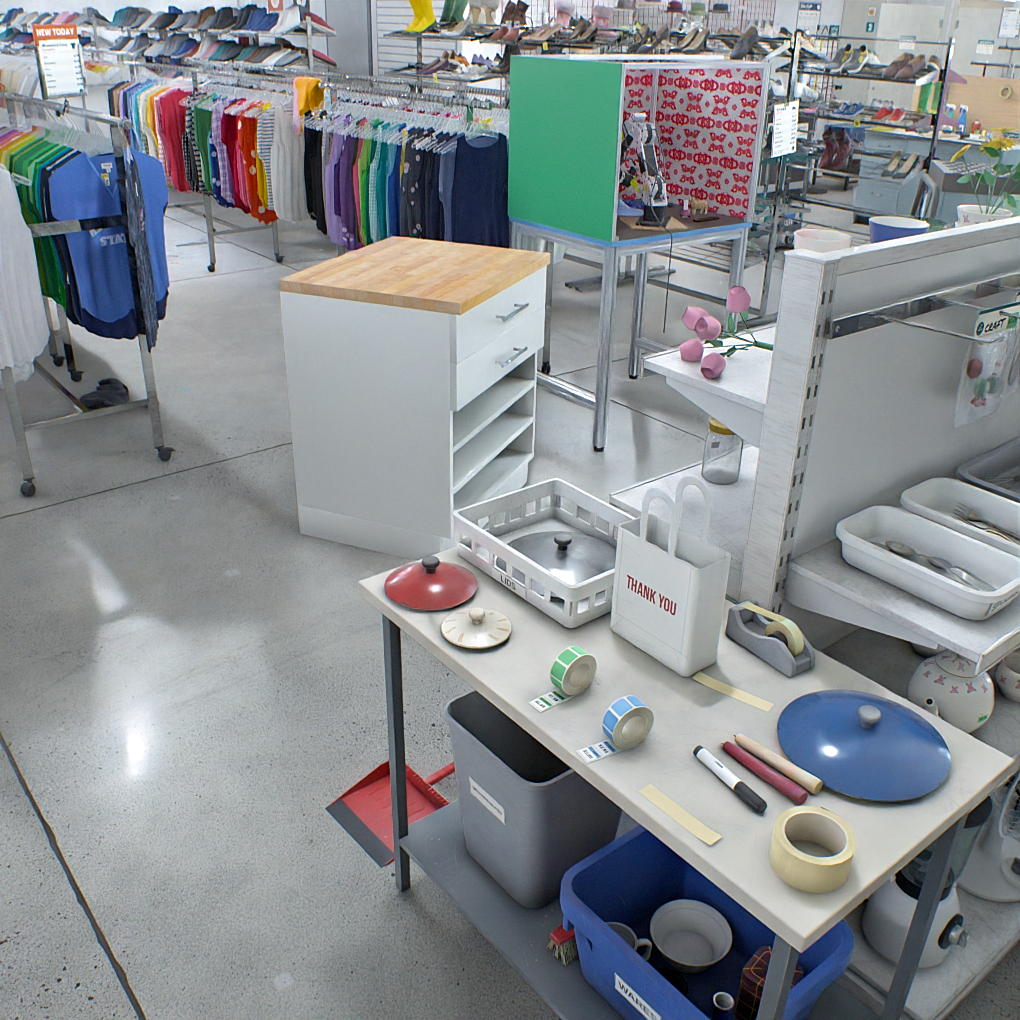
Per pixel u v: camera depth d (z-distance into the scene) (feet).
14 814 7.645
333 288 10.265
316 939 6.697
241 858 7.327
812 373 5.065
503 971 6.505
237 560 11.264
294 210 18.901
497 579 5.986
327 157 16.824
